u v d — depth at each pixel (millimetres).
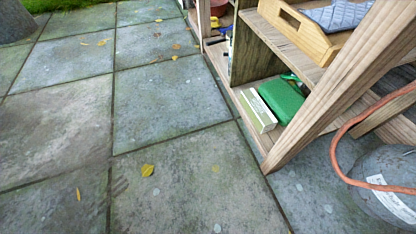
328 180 653
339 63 244
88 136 789
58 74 1064
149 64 1114
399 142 664
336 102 274
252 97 686
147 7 1661
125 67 1095
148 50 1208
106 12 1604
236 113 855
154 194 632
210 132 791
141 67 1093
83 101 922
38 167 700
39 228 573
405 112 620
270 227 565
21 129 818
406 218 448
